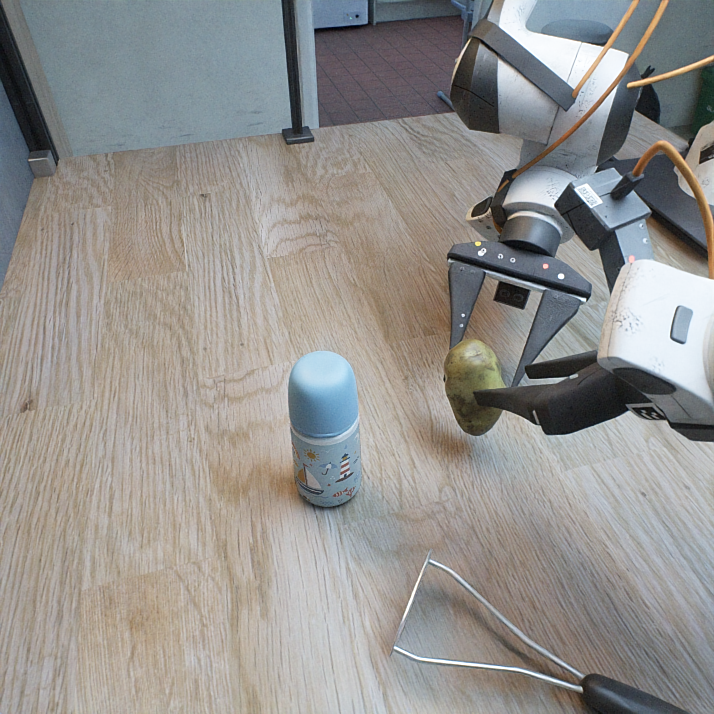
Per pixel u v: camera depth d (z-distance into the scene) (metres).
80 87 2.271
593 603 0.511
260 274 0.879
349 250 0.924
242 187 1.083
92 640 0.493
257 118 2.528
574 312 0.605
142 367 0.735
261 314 0.809
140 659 0.481
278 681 0.468
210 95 2.416
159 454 0.635
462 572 0.533
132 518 0.578
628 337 0.312
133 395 0.700
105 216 1.011
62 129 2.301
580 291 0.605
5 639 0.494
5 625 0.503
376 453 0.632
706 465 0.616
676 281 0.321
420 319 0.797
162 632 0.497
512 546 0.551
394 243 0.938
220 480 0.609
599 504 0.583
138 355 0.751
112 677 0.471
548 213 0.616
